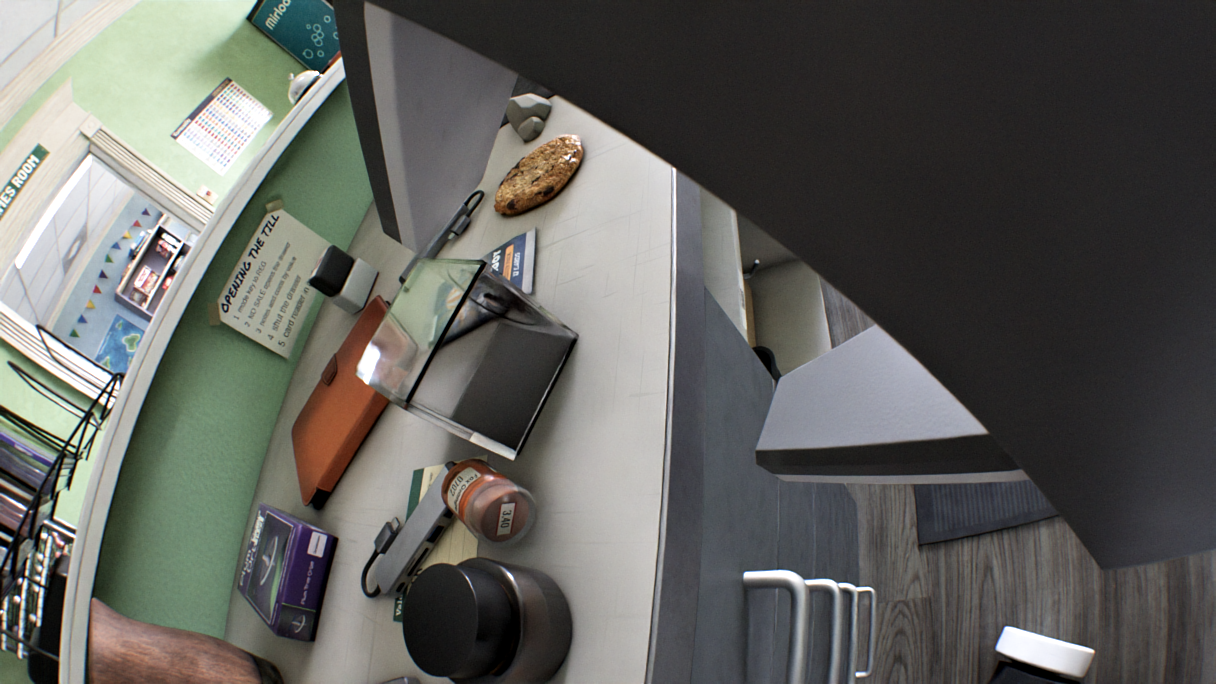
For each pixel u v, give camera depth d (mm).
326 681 259
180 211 1851
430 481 294
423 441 321
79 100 1284
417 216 66
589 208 337
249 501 503
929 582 706
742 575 254
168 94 1761
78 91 1269
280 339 586
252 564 338
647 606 175
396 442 341
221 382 511
